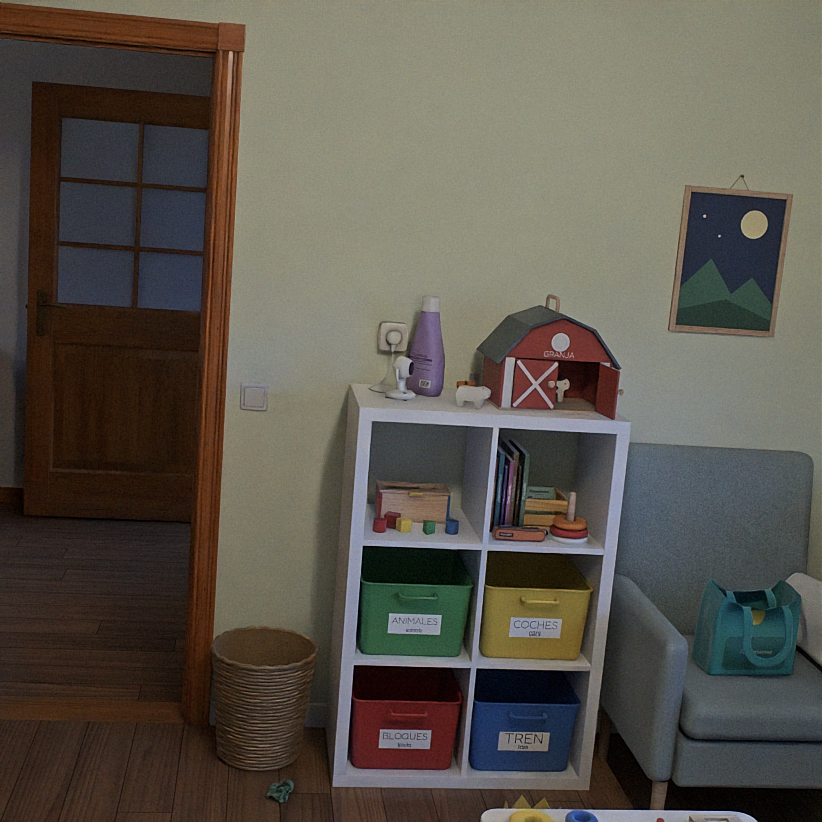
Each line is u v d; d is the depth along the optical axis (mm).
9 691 3916
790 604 3377
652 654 3242
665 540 3672
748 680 3371
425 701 3481
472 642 3450
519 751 3556
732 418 3819
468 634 3515
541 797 3506
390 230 3574
